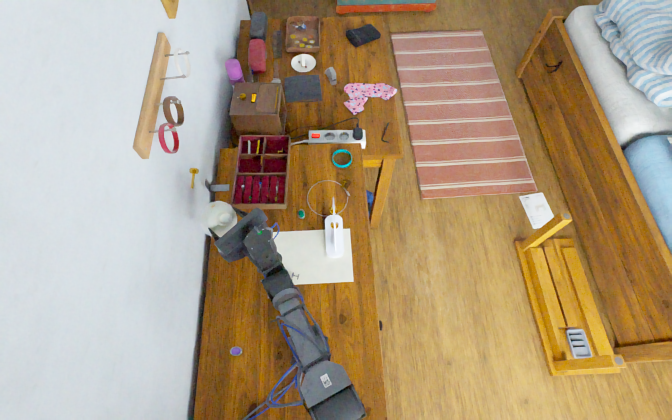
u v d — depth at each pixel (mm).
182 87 1033
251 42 1594
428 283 1972
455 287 1963
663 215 1605
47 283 510
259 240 787
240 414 948
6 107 460
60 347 529
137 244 751
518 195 2205
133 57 770
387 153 1417
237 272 1109
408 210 2157
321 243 1150
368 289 1090
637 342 1705
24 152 482
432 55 2693
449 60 2673
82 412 570
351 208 1204
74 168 574
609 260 1843
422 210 2157
